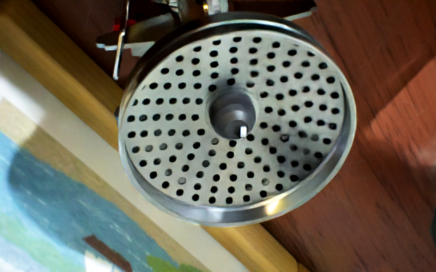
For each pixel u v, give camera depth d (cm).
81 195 18.7
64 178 18.4
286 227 27.0
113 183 20.2
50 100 19.4
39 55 18.8
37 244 16.5
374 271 29.2
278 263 25.8
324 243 27.8
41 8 20.2
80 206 18.4
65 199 18.0
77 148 19.5
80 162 19.3
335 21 21.7
